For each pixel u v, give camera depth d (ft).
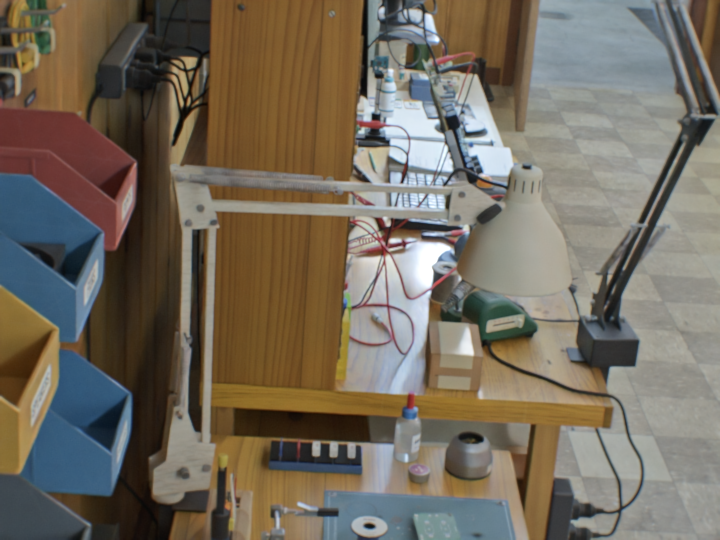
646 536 10.105
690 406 12.149
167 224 10.076
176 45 7.323
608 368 7.070
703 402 12.241
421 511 5.702
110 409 3.743
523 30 20.852
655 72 24.401
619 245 6.621
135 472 9.039
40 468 3.432
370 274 7.954
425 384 6.676
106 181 3.561
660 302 14.362
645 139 20.227
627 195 17.669
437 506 5.748
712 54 22.356
